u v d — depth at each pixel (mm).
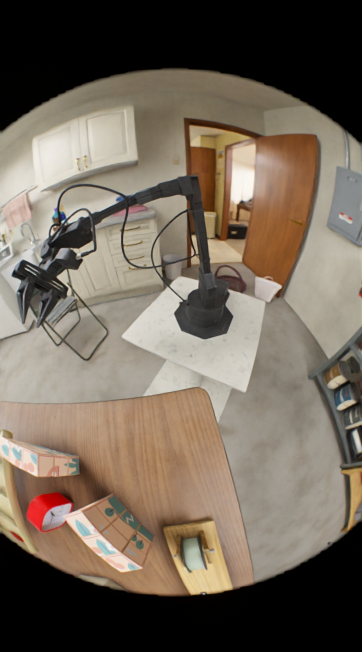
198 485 217
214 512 170
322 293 1104
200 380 956
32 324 1614
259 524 380
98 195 1202
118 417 316
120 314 1609
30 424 276
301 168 589
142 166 1053
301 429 786
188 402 337
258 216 1542
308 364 1116
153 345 500
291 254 1273
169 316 579
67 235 268
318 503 319
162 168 1108
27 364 1222
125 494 201
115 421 310
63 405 326
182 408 329
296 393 972
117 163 813
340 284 863
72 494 179
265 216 1424
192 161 1905
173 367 1189
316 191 671
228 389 1052
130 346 1344
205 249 358
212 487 211
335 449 581
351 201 358
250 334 511
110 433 291
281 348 1251
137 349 1322
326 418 779
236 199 4215
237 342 493
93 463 242
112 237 1172
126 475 231
